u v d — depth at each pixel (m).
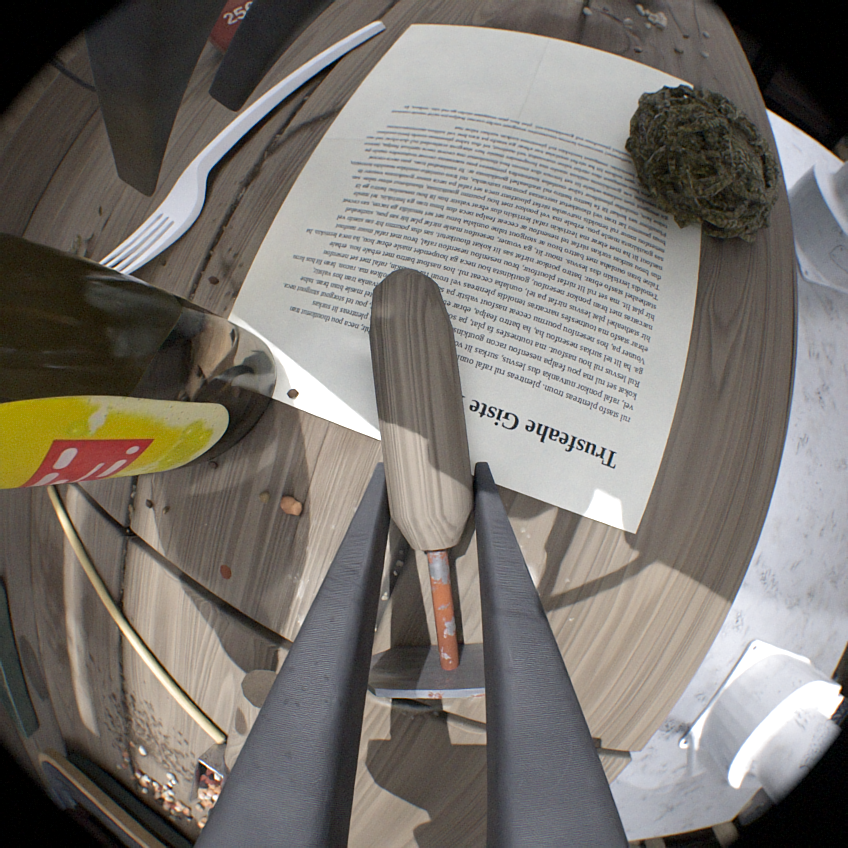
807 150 0.205
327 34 0.149
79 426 0.055
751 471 0.099
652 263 0.109
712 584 0.100
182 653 0.137
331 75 0.143
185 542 0.138
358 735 0.055
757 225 0.087
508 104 0.122
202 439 0.101
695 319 0.106
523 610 0.064
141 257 0.139
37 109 0.139
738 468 0.101
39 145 0.173
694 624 0.100
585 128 0.115
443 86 0.128
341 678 0.054
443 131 0.126
